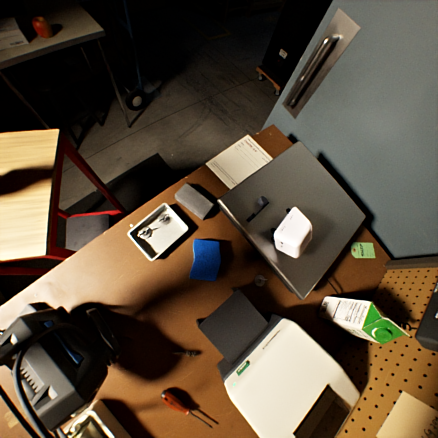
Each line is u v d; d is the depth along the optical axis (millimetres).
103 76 1505
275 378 305
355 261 576
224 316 398
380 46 413
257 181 495
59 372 254
